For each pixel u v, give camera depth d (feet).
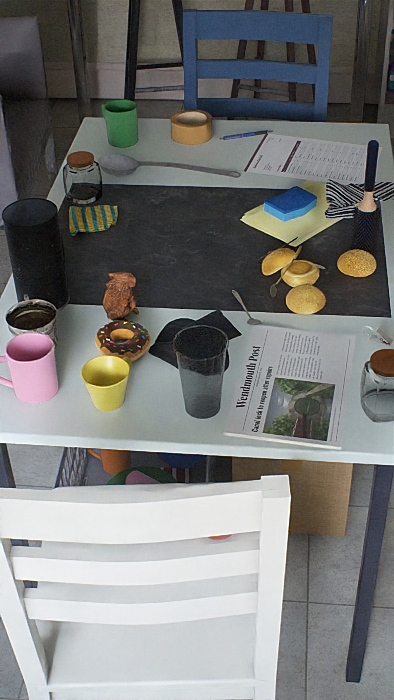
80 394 5.195
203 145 7.539
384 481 5.140
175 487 5.930
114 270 6.149
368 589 5.762
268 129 7.737
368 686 6.419
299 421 4.946
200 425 4.972
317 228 6.422
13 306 5.467
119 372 5.110
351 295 5.853
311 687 6.428
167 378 5.281
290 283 5.863
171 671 4.900
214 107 8.617
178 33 13.017
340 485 7.088
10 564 4.067
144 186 7.026
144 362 5.399
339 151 7.385
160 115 13.737
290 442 4.841
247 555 4.059
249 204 6.772
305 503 7.272
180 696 4.998
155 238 6.444
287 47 12.114
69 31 12.400
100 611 4.319
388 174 7.077
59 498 3.725
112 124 7.418
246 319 5.693
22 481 8.041
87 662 4.956
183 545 5.562
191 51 8.337
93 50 13.867
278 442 4.855
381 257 6.181
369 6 11.717
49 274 5.615
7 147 8.976
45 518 3.785
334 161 7.253
